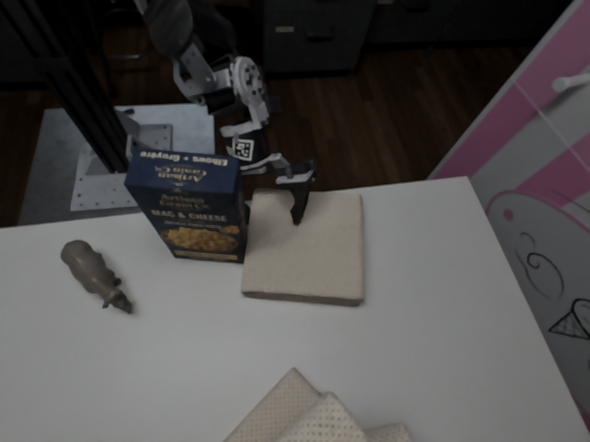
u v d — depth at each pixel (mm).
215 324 460
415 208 567
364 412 427
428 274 517
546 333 800
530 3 1637
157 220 374
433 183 593
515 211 792
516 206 786
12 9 456
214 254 466
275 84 1660
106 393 414
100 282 417
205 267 494
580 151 625
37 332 438
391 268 516
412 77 1762
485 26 1718
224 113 422
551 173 688
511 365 467
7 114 1454
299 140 1519
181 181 314
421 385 447
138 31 1749
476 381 454
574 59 595
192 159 325
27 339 433
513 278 525
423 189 586
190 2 369
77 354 430
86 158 827
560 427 438
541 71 653
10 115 1452
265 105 422
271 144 1496
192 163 323
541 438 431
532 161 720
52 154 836
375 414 427
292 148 1496
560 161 664
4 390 407
